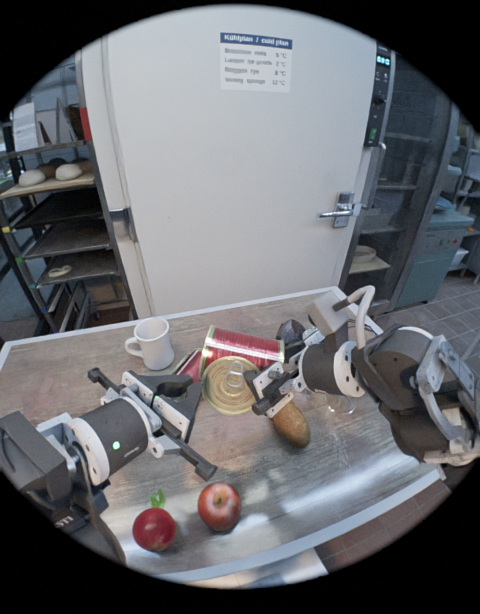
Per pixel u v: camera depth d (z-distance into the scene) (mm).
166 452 214
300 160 821
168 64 577
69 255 1422
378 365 211
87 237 1262
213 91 643
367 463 486
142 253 860
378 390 213
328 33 605
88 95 608
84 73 570
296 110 726
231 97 663
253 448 520
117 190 778
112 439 186
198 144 714
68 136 1185
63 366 683
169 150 703
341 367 236
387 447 510
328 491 447
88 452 176
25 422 159
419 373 171
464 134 1688
